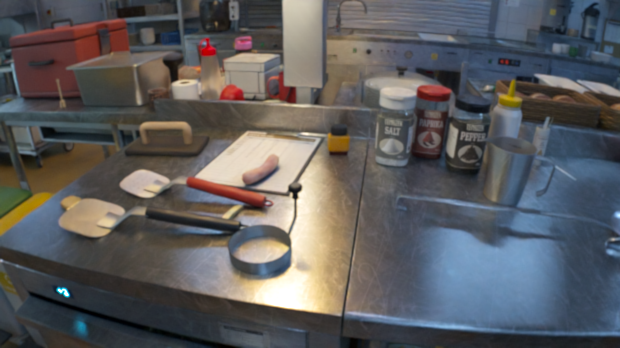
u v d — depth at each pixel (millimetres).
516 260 544
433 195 665
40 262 546
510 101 763
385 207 688
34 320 554
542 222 635
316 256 563
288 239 579
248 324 500
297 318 475
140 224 632
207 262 547
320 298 485
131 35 3737
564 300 461
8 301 1180
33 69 1338
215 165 834
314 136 996
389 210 678
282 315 478
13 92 3995
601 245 565
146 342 539
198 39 3309
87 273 527
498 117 789
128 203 694
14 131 2737
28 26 4253
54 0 4117
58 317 566
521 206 687
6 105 1345
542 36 3097
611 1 2915
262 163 843
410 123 793
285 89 1184
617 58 3231
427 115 826
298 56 973
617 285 475
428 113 823
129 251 564
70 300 576
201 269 533
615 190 741
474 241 591
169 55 1219
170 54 1227
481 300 473
